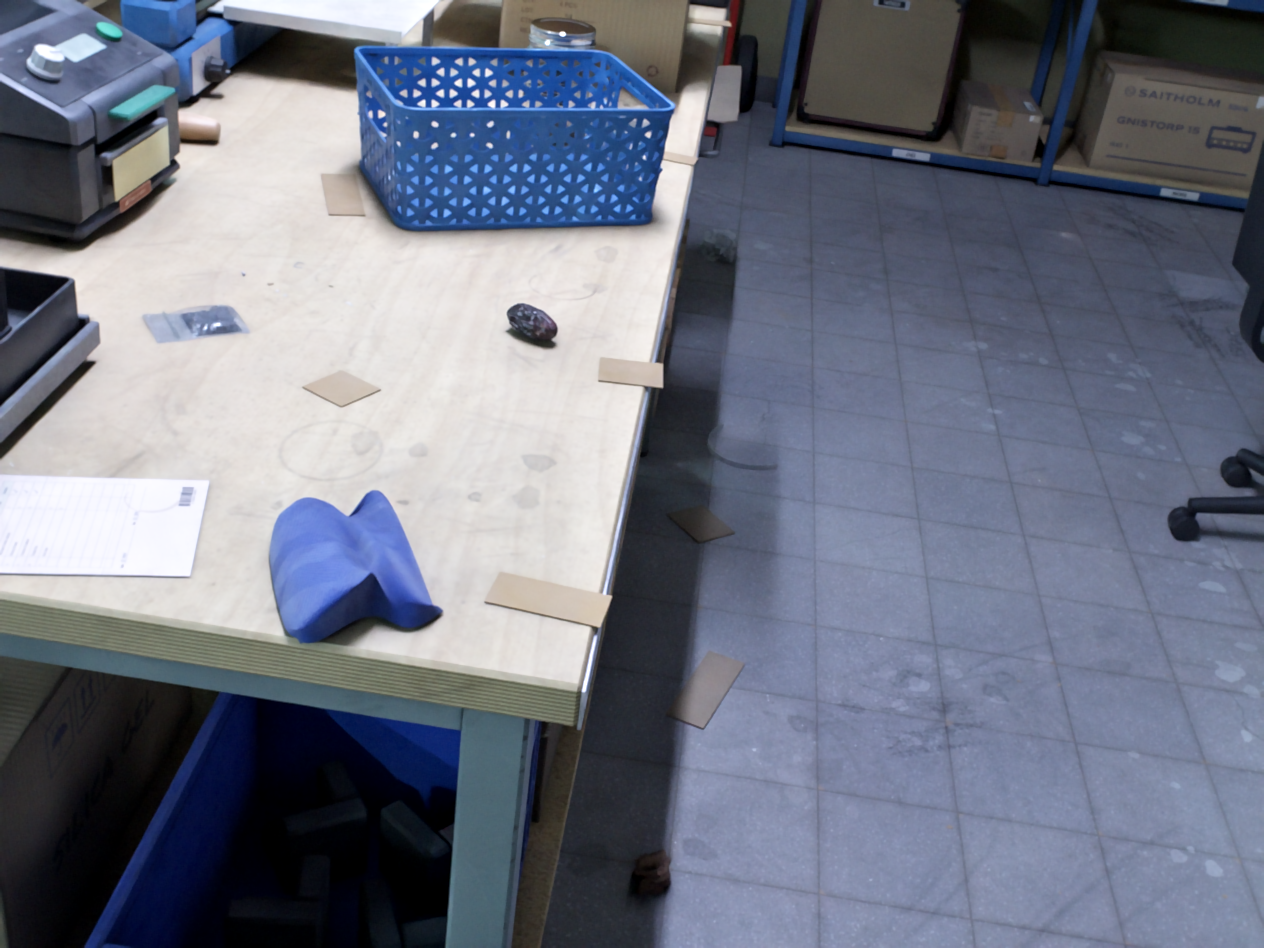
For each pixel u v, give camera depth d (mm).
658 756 2072
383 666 794
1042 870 1964
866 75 4555
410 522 907
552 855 1527
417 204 1364
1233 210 4627
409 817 1410
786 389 3141
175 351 1067
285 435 981
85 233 1197
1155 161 4576
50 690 1242
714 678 2235
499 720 844
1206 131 4515
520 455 995
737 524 2639
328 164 1448
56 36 1226
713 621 2371
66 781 1304
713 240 3705
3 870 1189
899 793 2064
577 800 1976
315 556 816
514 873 912
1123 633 2480
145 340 1077
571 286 1256
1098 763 2172
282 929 1288
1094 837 2032
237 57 1667
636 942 1775
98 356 1047
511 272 1267
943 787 2085
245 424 988
